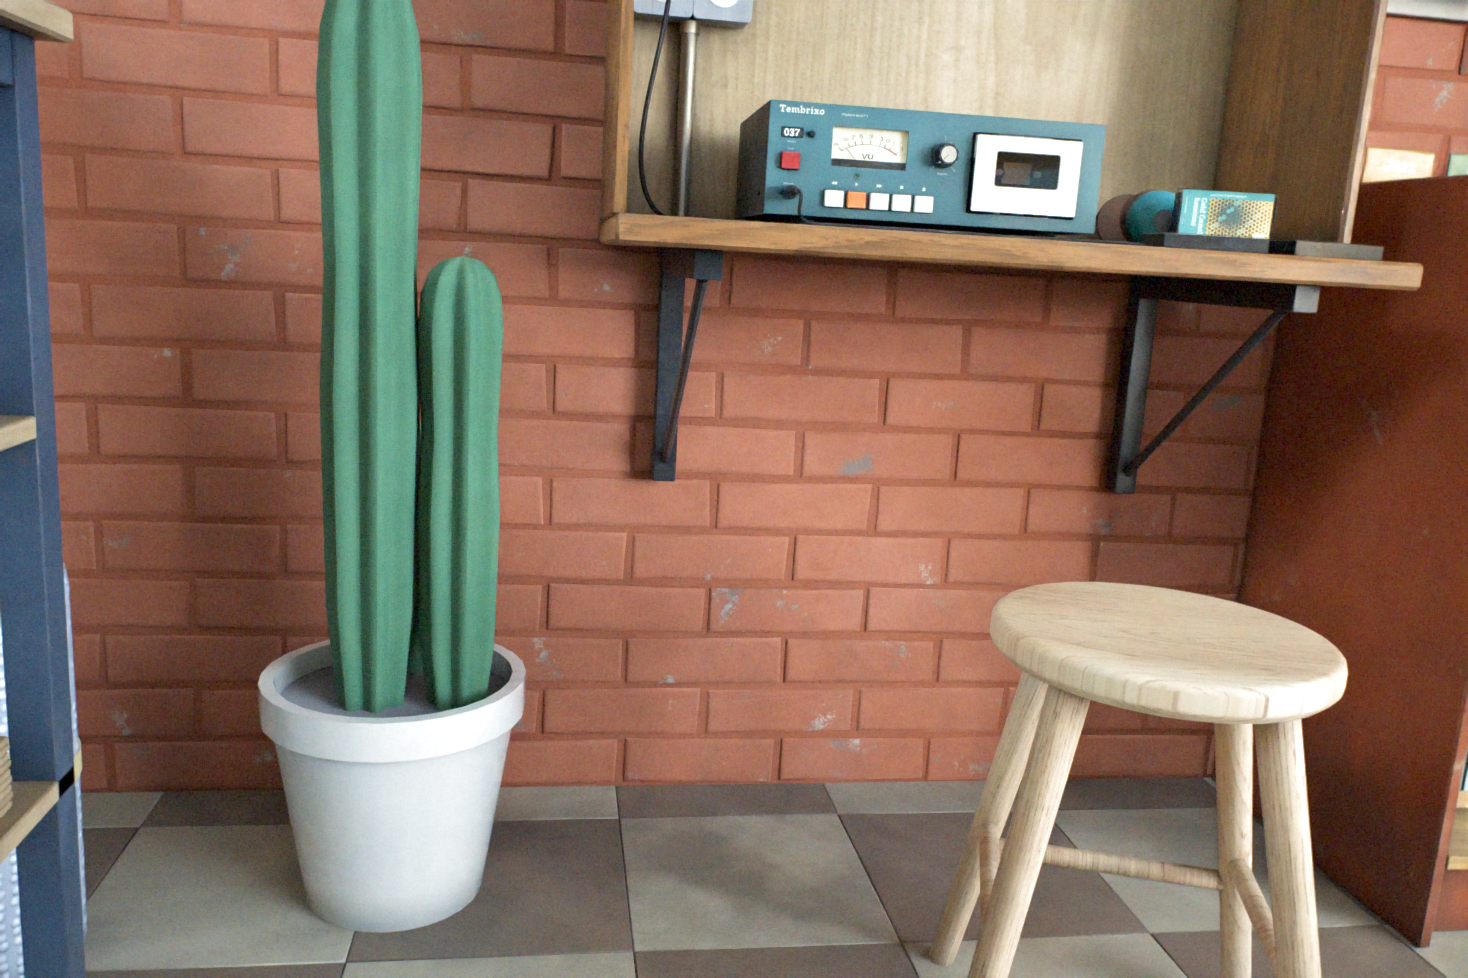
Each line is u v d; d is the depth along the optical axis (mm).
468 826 1273
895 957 1268
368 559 1211
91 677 1494
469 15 1404
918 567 1633
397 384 1197
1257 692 870
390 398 1195
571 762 1614
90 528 1459
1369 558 1438
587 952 1245
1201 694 869
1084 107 1516
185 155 1392
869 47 1461
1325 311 1533
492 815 1326
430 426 1225
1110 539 1672
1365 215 1462
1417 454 1363
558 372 1504
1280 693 874
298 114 1398
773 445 1568
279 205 1417
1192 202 1292
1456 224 1314
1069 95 1510
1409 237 1386
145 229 1400
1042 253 1134
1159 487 1667
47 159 1368
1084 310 1594
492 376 1213
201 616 1499
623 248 1490
